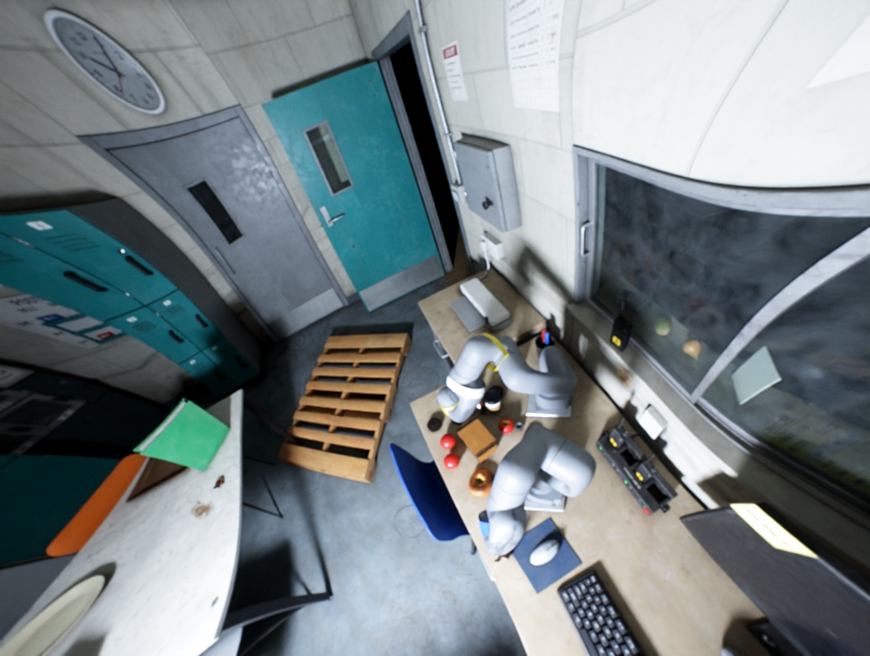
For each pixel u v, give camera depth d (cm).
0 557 170.4
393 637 123.5
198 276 219.2
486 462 107.9
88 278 165.3
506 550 59.8
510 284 162.4
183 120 166.6
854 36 31.6
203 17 151.0
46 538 180.0
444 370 233.8
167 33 150.7
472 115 104.3
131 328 189.8
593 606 67.2
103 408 232.3
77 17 144.9
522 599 73.6
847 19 31.8
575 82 56.3
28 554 175.2
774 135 36.1
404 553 151.8
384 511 172.1
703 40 38.4
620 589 69.5
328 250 272.9
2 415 198.3
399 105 192.3
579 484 54.5
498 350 85.7
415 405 131.6
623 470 87.6
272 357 296.9
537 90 67.2
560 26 53.5
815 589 46.9
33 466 186.2
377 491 182.2
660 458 91.4
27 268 157.0
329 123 179.4
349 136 191.3
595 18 47.9
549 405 111.1
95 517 128.7
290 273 270.0
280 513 181.4
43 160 163.6
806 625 52.0
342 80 164.9
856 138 32.9
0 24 143.7
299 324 308.2
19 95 152.4
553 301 125.9
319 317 313.9
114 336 222.7
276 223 234.7
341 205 224.2
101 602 103.6
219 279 238.0
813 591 47.3
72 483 193.0
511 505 57.1
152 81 154.0
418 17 95.6
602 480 91.6
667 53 41.4
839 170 34.0
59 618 104.6
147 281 176.1
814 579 46.1
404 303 296.9
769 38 34.7
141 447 111.5
